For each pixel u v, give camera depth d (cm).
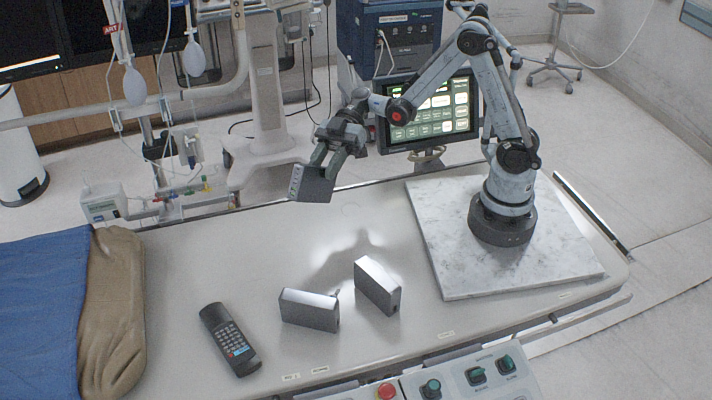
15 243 97.1
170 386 81.5
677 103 288.0
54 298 85.7
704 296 190.5
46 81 253.4
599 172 263.1
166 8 130.5
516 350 86.4
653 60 299.9
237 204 234.5
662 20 281.5
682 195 246.8
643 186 253.2
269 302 97.1
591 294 97.9
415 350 88.5
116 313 84.7
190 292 98.7
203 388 81.6
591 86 347.7
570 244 106.2
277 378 83.7
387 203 120.3
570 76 359.7
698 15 249.2
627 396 157.3
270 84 225.5
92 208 111.0
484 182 107.4
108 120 283.9
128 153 281.1
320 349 88.6
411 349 88.5
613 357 171.2
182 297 97.6
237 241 110.4
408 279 101.6
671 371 163.1
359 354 87.8
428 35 249.5
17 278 89.0
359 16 238.3
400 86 123.0
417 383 82.0
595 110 318.7
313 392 82.9
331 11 338.6
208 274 102.7
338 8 272.3
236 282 101.0
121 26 83.2
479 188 121.9
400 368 91.1
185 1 92.4
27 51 127.6
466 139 133.9
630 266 207.5
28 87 250.8
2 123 130.4
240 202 244.9
